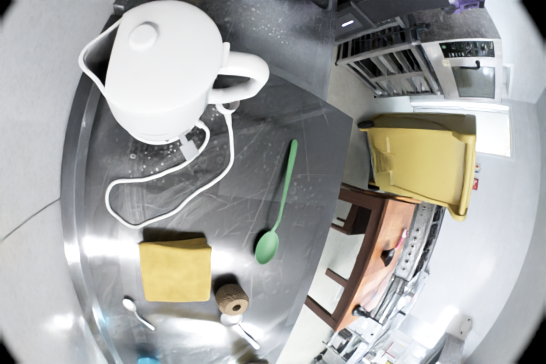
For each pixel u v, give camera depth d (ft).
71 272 0.684
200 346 1.418
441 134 3.658
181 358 1.322
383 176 6.216
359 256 3.805
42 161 0.446
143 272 0.982
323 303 7.459
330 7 1.665
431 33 2.400
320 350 9.120
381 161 5.938
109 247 0.959
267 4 1.296
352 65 5.380
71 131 0.644
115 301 0.982
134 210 1.035
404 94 5.531
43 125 0.405
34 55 0.184
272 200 1.541
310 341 7.966
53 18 0.172
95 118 0.816
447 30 1.997
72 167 0.681
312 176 1.714
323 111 1.664
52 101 0.426
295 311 1.996
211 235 1.330
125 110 0.399
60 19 0.216
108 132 0.880
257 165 1.424
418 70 3.911
